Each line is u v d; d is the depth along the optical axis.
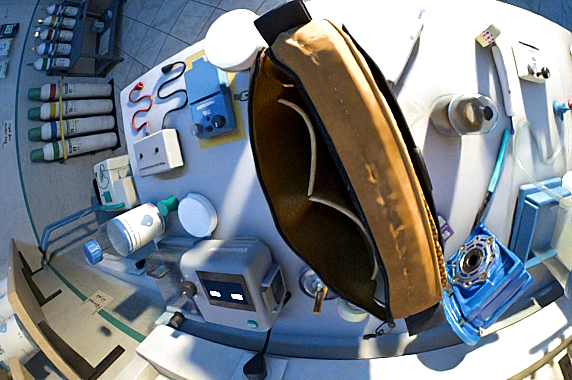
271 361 0.290
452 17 0.192
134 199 0.918
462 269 0.235
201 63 0.281
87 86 1.215
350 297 0.170
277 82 0.163
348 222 0.276
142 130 0.374
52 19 0.612
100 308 0.504
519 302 0.243
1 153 0.500
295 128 0.246
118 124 1.570
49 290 0.539
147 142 0.327
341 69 0.106
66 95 1.032
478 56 0.198
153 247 1.049
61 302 0.480
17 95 0.576
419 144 0.260
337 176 0.286
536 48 0.131
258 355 0.284
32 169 0.825
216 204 0.365
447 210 0.269
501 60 0.173
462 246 0.266
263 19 0.121
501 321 0.236
